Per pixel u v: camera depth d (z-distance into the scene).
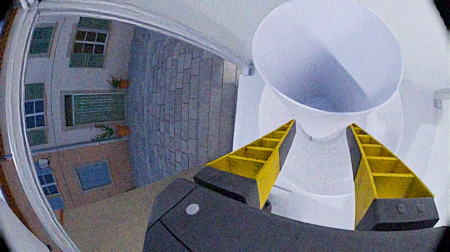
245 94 0.581
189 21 0.247
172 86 2.361
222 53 0.386
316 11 0.064
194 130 2.101
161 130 2.769
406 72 0.145
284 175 0.247
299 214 0.474
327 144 0.373
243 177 0.071
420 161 0.143
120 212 0.928
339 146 0.317
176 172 2.592
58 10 0.060
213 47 0.348
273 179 0.089
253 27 0.258
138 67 3.454
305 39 0.092
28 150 0.071
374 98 0.053
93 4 0.104
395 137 0.116
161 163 2.969
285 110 0.354
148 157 3.456
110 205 0.965
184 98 2.173
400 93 0.202
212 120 1.854
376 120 0.180
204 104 1.912
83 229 0.573
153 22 0.202
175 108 2.356
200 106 1.964
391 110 0.126
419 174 0.139
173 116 2.418
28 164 0.064
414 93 0.156
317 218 0.423
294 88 0.142
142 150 3.697
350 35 0.061
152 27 0.219
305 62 0.116
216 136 1.849
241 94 0.596
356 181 0.058
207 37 0.322
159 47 2.610
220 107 1.747
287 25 0.081
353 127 0.086
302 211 0.466
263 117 0.275
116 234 0.690
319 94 0.164
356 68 0.077
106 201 0.995
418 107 0.149
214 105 1.803
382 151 0.051
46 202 0.089
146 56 3.067
